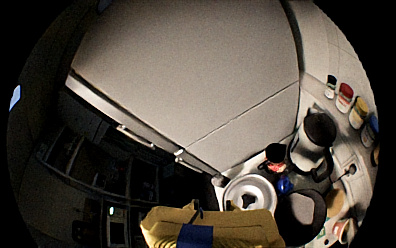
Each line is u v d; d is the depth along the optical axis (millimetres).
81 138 848
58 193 520
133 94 231
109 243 559
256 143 491
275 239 72
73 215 567
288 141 381
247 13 102
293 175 313
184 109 294
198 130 365
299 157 259
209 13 112
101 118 749
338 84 103
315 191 150
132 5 68
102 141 1218
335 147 176
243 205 300
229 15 113
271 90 271
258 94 282
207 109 306
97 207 698
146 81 215
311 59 173
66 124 636
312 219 146
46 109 440
